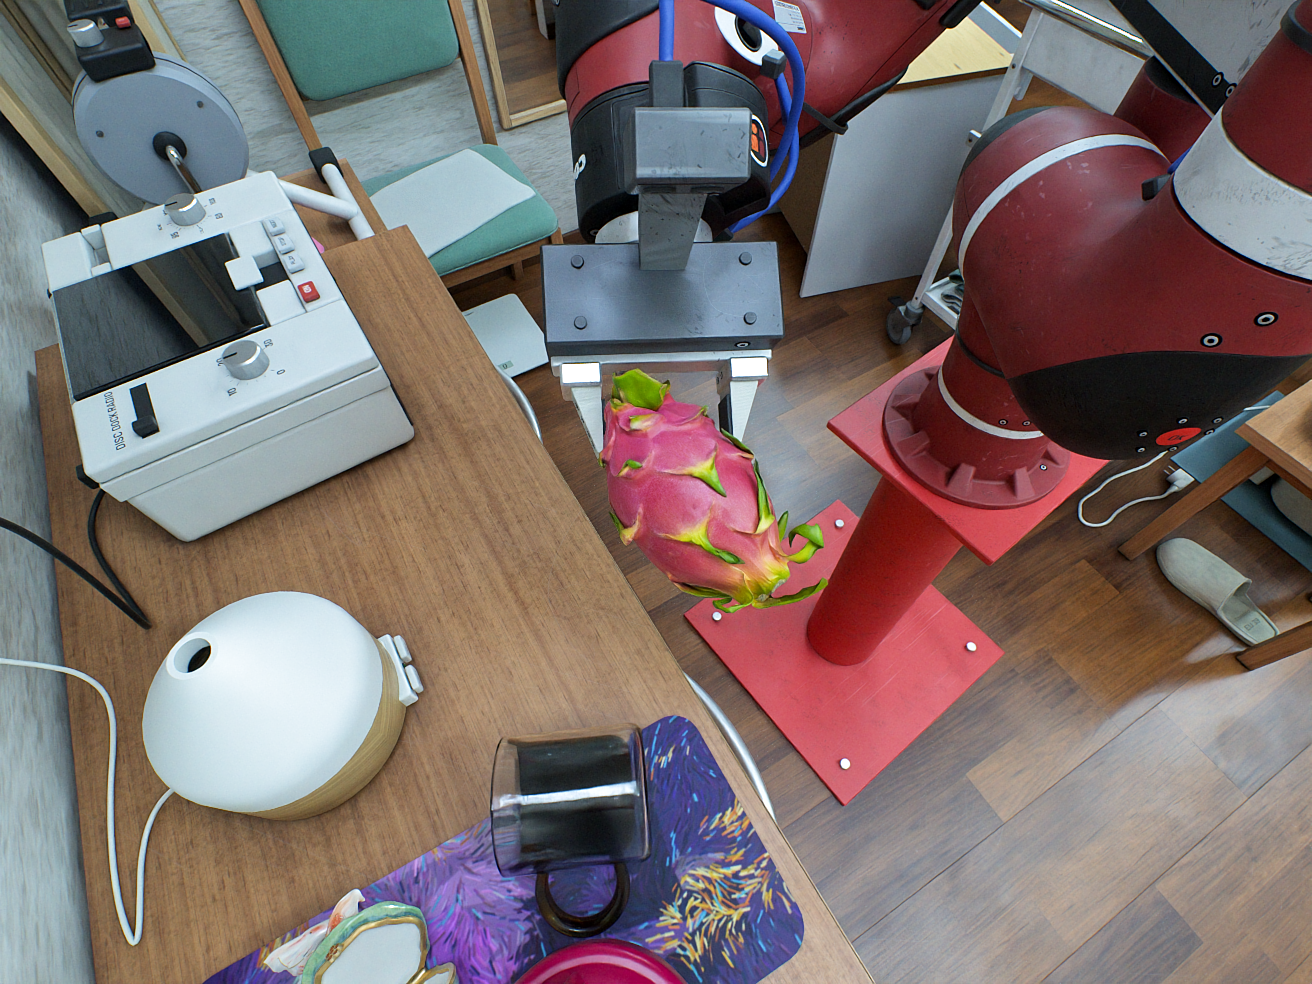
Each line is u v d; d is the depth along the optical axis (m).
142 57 0.684
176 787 0.362
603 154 0.317
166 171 0.769
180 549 0.549
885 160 1.572
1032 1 1.024
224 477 0.513
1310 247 0.268
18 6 0.999
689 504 0.290
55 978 0.388
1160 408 0.354
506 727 0.467
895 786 1.193
